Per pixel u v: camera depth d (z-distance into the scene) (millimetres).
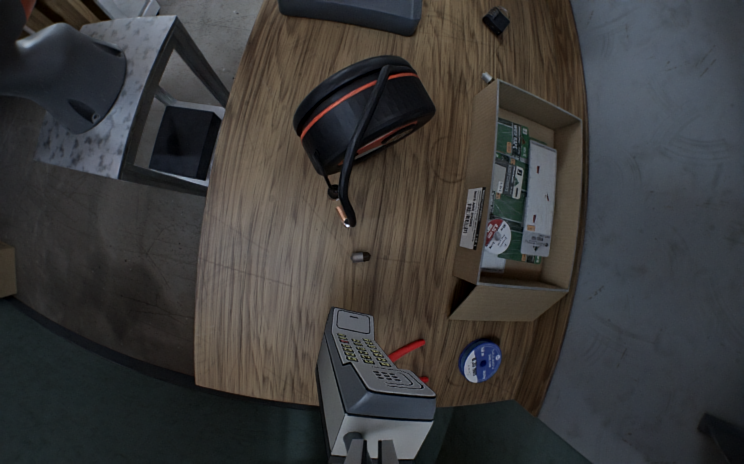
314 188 433
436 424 838
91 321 1053
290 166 426
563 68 495
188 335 1168
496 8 466
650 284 281
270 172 421
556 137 500
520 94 415
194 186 822
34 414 372
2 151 827
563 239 458
